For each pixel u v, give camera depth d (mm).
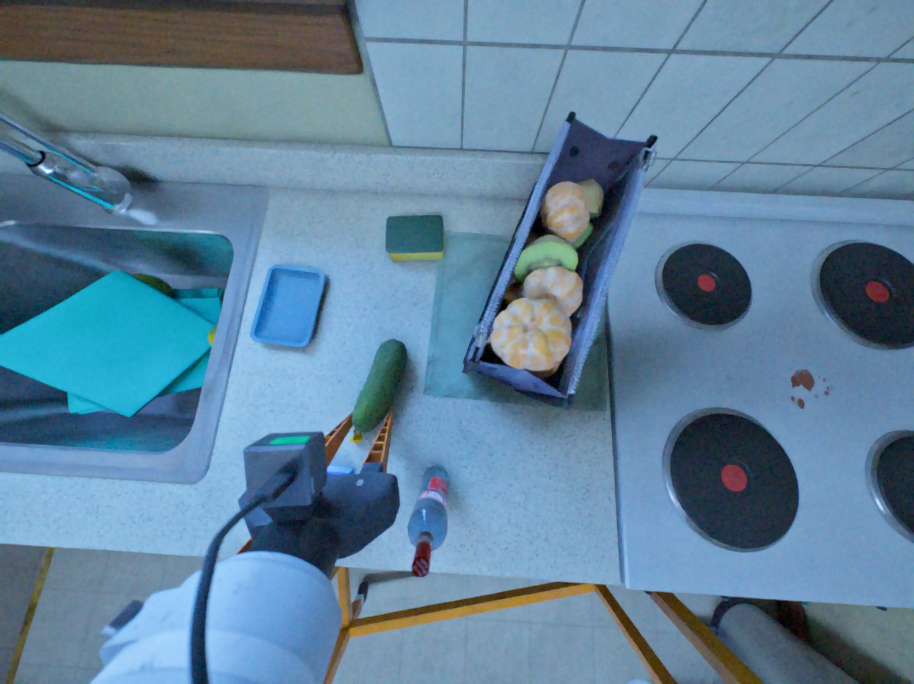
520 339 156
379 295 372
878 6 193
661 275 367
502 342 163
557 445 332
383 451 237
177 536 313
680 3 198
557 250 204
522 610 1061
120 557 1102
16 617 1061
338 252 385
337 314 366
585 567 305
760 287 368
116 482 325
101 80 280
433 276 377
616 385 342
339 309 368
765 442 320
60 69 272
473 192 393
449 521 315
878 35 209
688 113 276
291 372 351
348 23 218
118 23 224
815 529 309
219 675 85
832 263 367
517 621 1053
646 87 255
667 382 343
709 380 343
